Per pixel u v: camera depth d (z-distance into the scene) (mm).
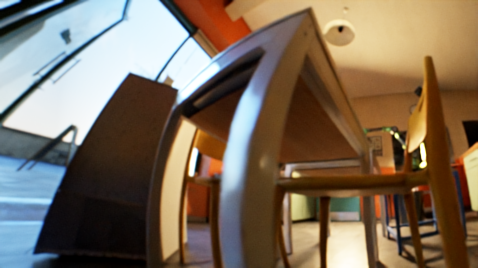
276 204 274
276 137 159
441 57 2919
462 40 2470
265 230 116
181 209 268
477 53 2738
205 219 906
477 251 697
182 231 236
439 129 294
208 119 339
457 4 1777
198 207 847
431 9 1921
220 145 627
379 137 3588
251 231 97
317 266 689
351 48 2610
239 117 131
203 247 407
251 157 117
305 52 227
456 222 223
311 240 1289
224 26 1110
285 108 179
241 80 276
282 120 172
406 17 2081
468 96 3875
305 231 1718
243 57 202
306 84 317
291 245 862
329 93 357
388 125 3695
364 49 2668
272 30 211
